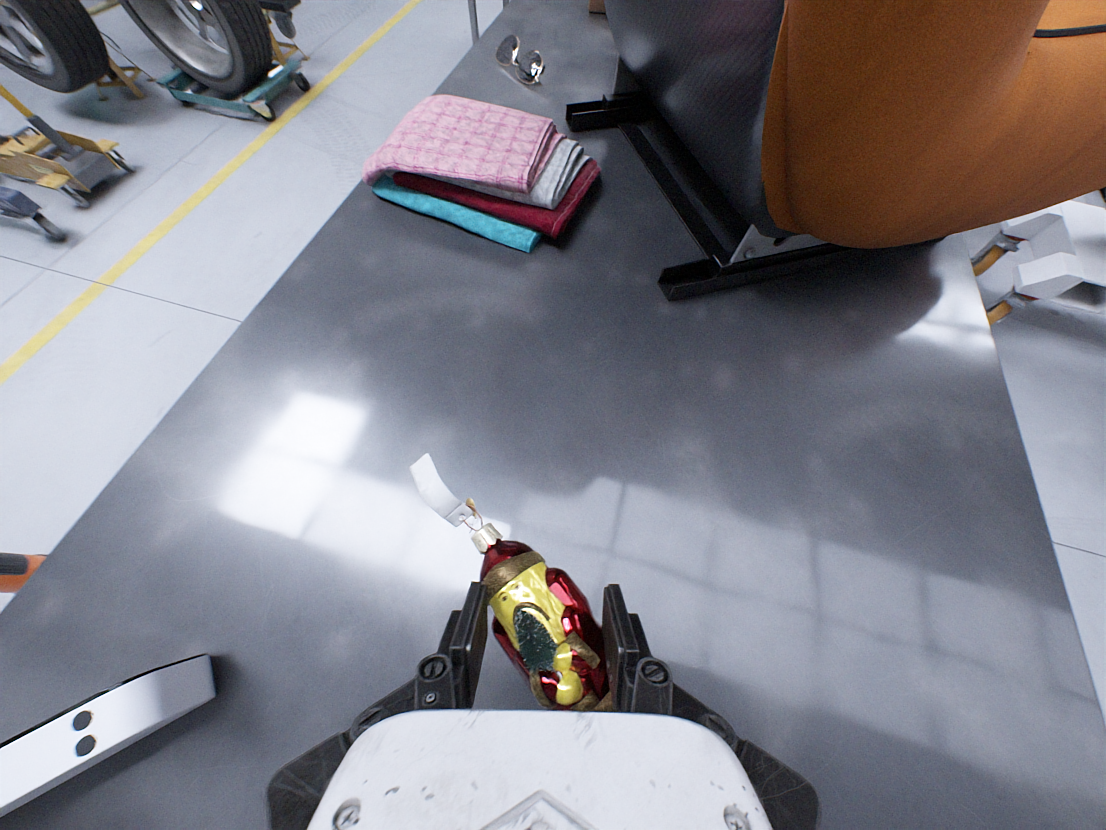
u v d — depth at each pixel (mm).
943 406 389
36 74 1693
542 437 362
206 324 1357
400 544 316
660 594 305
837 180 292
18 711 262
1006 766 263
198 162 1763
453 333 414
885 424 378
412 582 304
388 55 2258
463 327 418
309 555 311
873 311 444
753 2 247
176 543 312
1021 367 1367
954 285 466
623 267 465
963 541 330
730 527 330
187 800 244
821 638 294
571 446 359
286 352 397
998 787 258
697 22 308
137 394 1227
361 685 273
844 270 472
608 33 745
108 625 286
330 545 315
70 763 199
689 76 351
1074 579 1051
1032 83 263
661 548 320
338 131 1901
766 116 273
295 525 321
